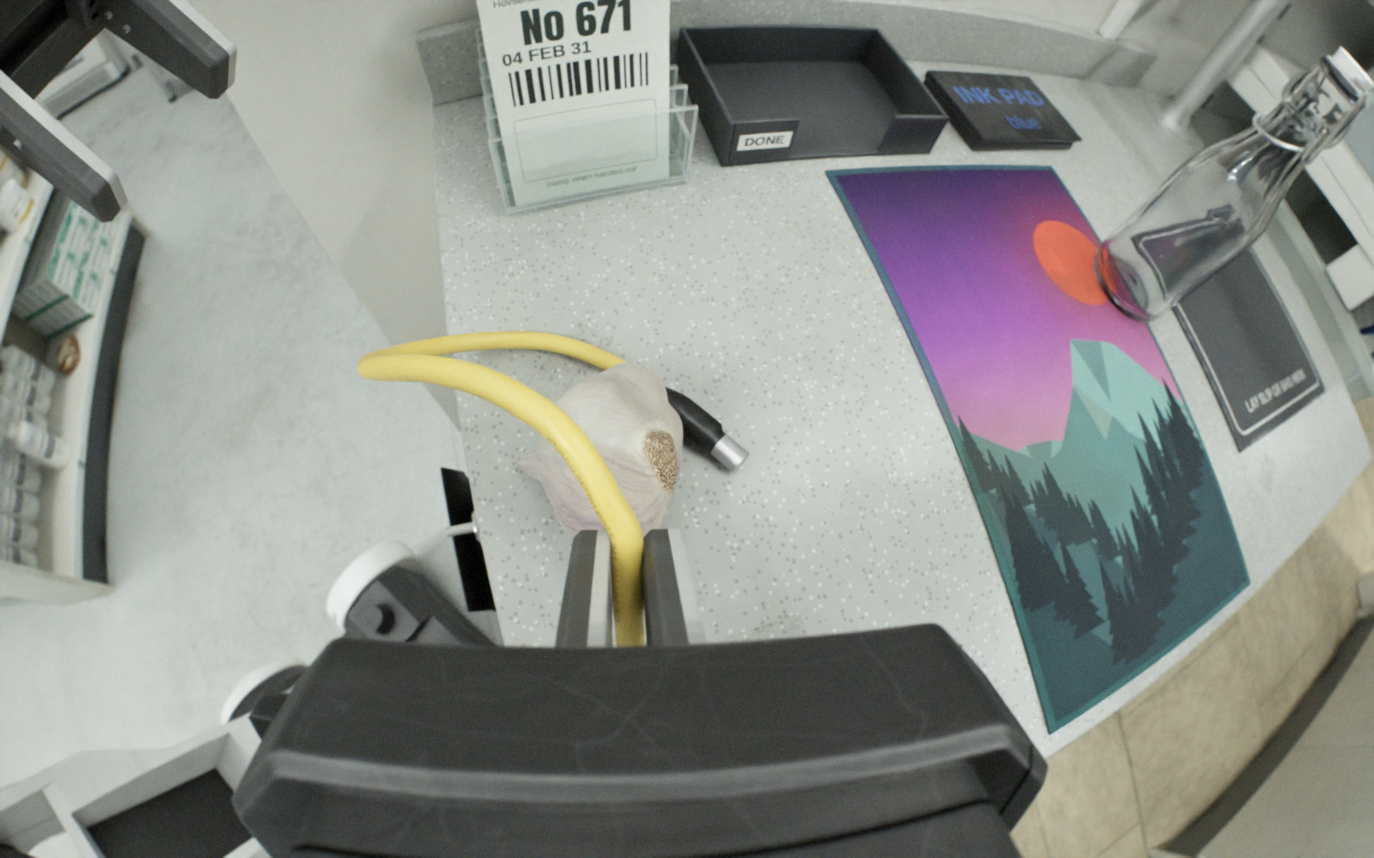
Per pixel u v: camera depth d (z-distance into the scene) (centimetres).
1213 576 23.8
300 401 112.9
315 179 31.6
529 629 20.3
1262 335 31.2
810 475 23.6
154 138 138.8
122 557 93.9
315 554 102.3
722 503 22.8
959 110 31.8
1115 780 100.4
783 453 23.8
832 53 32.9
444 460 112.3
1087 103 38.0
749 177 29.0
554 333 24.6
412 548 105.5
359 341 119.3
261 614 96.2
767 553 22.3
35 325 87.8
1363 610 119.4
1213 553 24.2
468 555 32.1
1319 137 13.7
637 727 6.1
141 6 7.4
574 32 20.2
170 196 129.8
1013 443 25.0
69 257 87.8
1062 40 34.7
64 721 76.3
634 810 5.3
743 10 29.1
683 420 22.5
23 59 6.2
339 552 103.1
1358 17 25.9
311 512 105.0
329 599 83.4
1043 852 94.0
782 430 24.1
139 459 102.4
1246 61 33.8
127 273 114.6
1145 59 37.1
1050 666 21.4
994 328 27.2
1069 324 28.1
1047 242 30.1
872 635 7.8
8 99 5.4
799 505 23.1
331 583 100.8
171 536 98.0
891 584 22.3
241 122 142.4
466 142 28.2
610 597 12.6
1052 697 21.0
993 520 23.5
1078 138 32.9
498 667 6.8
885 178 30.0
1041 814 97.3
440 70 27.0
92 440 95.3
